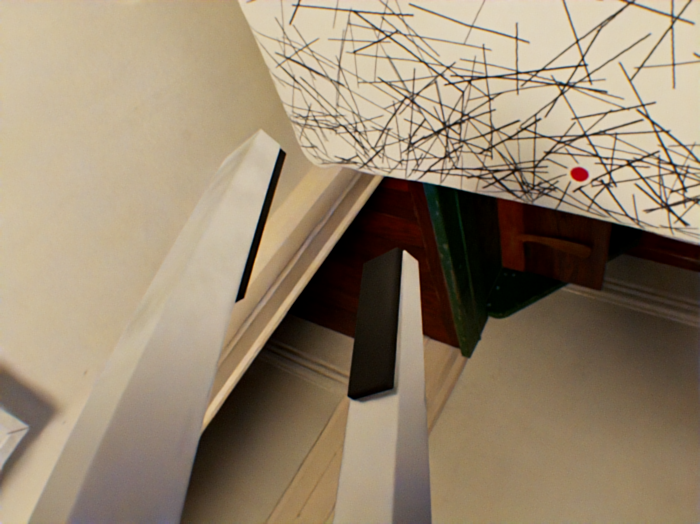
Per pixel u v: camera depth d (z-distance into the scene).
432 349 1.206
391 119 0.397
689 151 0.280
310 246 0.628
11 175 0.330
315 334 1.535
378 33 0.339
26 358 0.370
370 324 0.102
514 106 0.328
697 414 1.097
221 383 0.554
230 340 0.531
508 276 1.273
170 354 0.059
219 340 0.065
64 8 0.329
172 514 0.051
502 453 1.184
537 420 1.212
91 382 0.428
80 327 0.408
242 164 0.082
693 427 1.081
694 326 1.239
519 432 1.206
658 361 1.212
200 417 0.059
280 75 0.420
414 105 0.374
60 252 0.378
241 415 1.443
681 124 0.271
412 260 0.111
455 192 0.861
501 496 1.119
